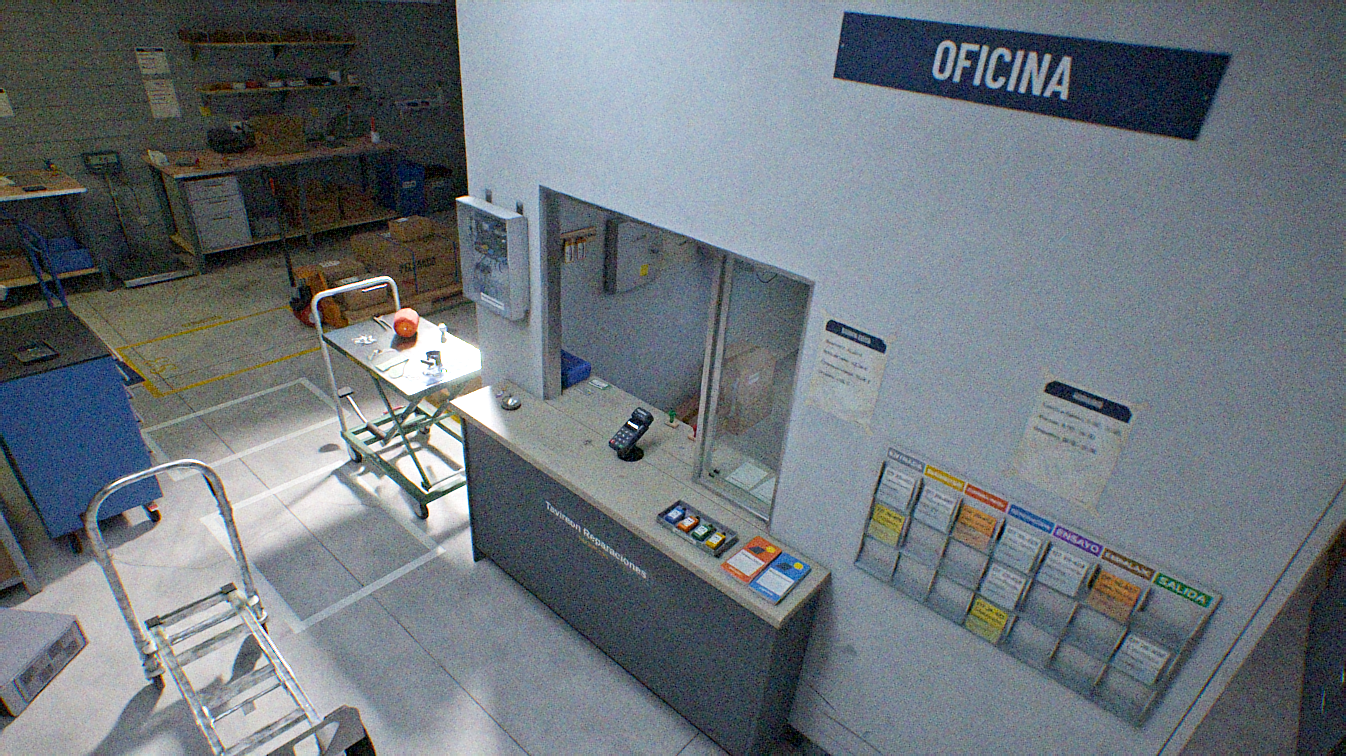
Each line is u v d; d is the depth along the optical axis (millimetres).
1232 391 1458
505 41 2534
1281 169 1293
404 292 5788
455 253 6009
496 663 3048
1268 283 1360
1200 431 1520
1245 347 1418
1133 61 1379
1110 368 1597
